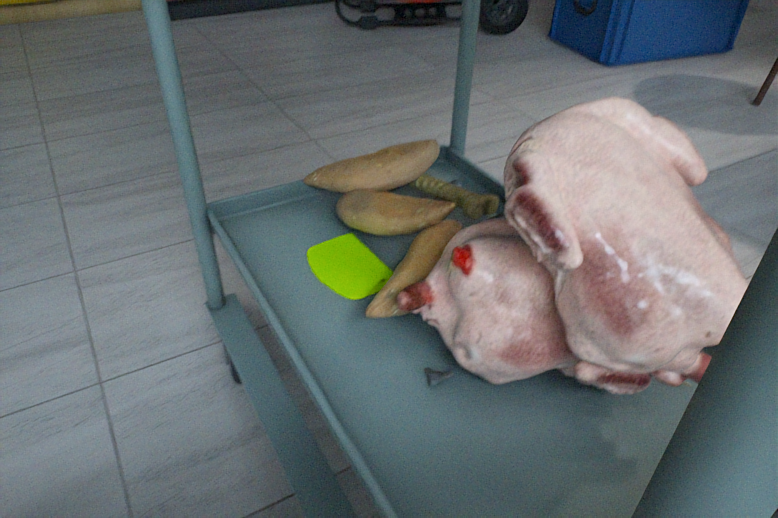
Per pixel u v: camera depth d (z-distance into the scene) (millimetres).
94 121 1615
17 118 1623
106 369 893
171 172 1391
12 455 770
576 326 465
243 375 748
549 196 425
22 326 964
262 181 1363
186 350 927
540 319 510
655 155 484
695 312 421
